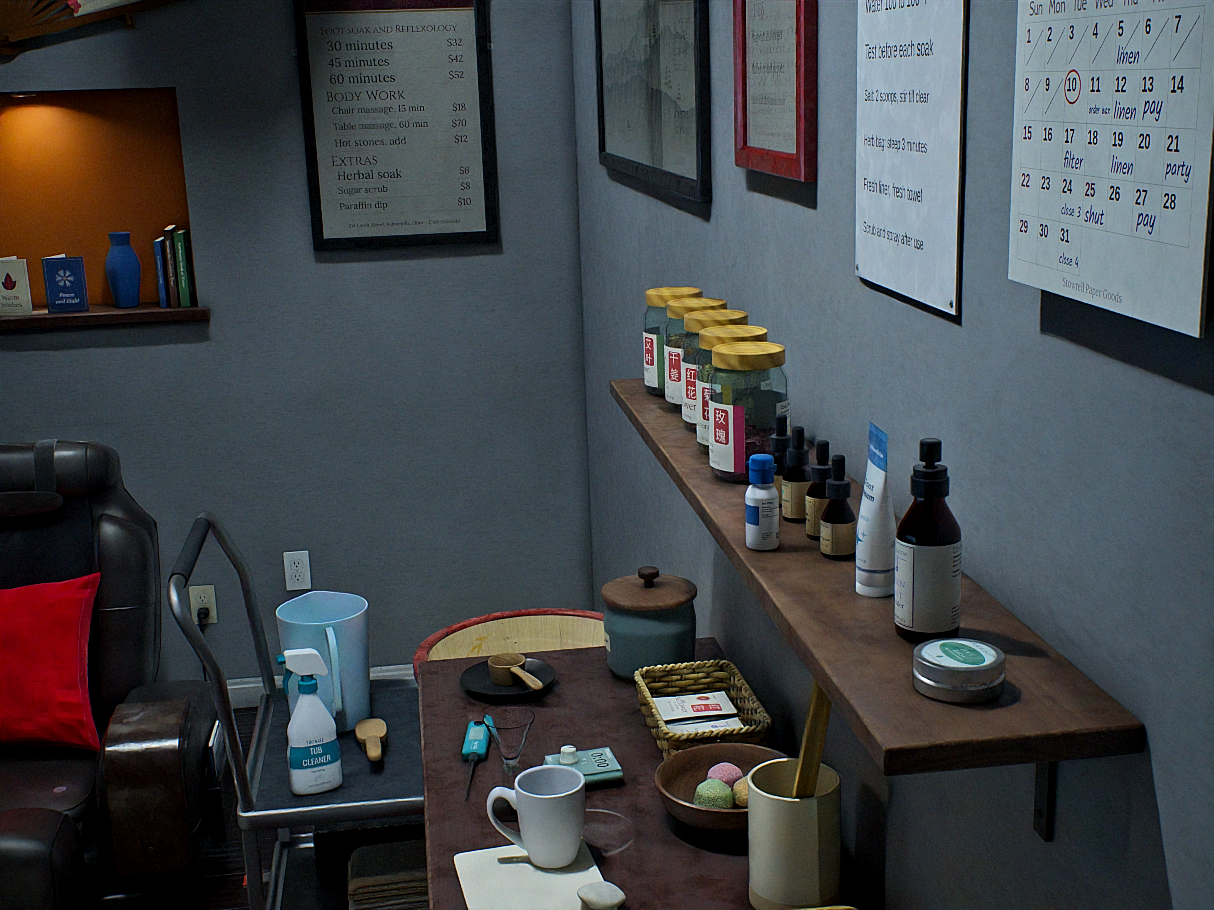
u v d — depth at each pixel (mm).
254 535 4249
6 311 4040
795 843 1641
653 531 3210
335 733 2669
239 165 4002
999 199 1250
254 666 4342
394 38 3971
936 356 1422
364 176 4046
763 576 1391
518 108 4066
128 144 4102
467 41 3998
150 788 3152
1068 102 1063
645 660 2313
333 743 2665
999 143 1242
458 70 4013
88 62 3889
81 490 3529
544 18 4019
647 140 2907
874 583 1322
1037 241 1129
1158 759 1042
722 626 2534
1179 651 1003
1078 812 1178
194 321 4083
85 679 3424
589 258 3985
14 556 3528
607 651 2364
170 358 4098
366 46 3966
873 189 1559
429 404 4228
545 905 1712
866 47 1552
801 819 1634
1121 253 1000
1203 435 954
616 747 2119
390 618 4364
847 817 1841
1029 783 1270
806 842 1641
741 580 2358
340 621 2850
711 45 2315
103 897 3227
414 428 4239
